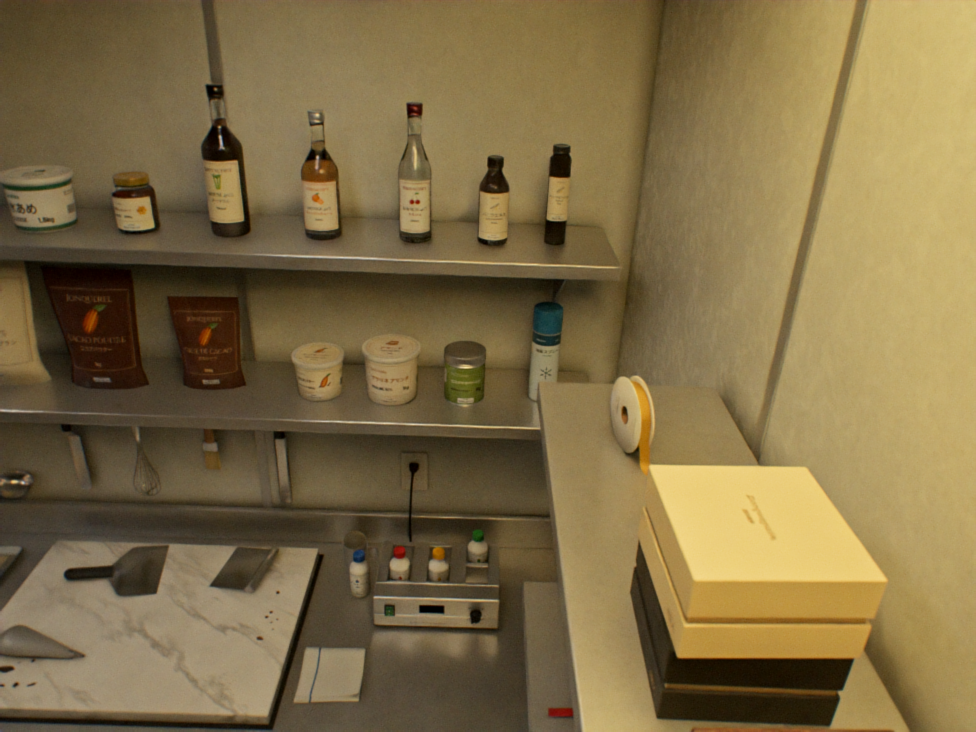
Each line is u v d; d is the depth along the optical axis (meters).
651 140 1.536
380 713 1.569
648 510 0.600
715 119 1.114
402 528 2.023
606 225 1.672
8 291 1.578
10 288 1.577
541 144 1.593
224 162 1.426
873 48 0.665
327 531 2.028
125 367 1.640
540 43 1.503
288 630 1.719
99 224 1.543
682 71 1.311
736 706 0.547
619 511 0.777
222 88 1.397
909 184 0.601
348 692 1.601
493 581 1.793
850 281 0.692
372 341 1.663
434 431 1.586
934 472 0.556
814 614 0.502
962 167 0.535
